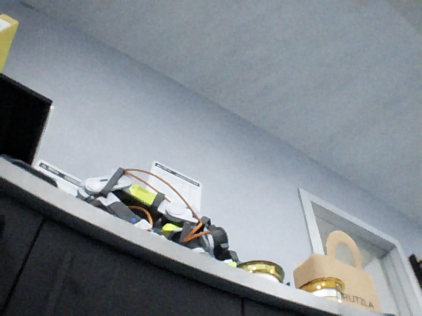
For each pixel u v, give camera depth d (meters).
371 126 2.331
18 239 0.387
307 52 2.065
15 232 0.392
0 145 0.983
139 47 2.073
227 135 2.020
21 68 1.421
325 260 0.955
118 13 1.953
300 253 1.555
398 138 2.377
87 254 0.435
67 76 1.581
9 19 1.104
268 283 0.548
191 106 2.044
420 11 2.205
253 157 1.995
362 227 2.093
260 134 2.283
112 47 2.067
